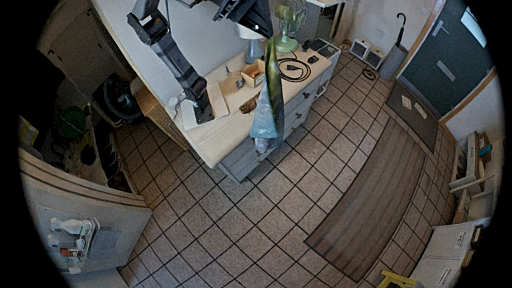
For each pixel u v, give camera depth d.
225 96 0.698
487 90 0.496
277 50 0.812
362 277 0.836
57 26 0.350
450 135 1.293
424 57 1.153
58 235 0.257
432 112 1.448
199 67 0.710
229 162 0.741
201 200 1.152
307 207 1.123
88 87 1.034
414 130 1.355
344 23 1.594
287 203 1.140
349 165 1.241
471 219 0.554
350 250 0.955
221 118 0.653
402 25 1.132
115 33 0.316
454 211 0.905
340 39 1.818
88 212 0.489
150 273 0.861
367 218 1.048
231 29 0.675
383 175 1.183
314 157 1.278
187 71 0.484
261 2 0.217
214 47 0.688
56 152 0.682
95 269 0.492
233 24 0.659
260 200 1.153
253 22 0.265
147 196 1.148
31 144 0.266
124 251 0.822
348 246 0.970
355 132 1.361
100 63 1.017
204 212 1.115
